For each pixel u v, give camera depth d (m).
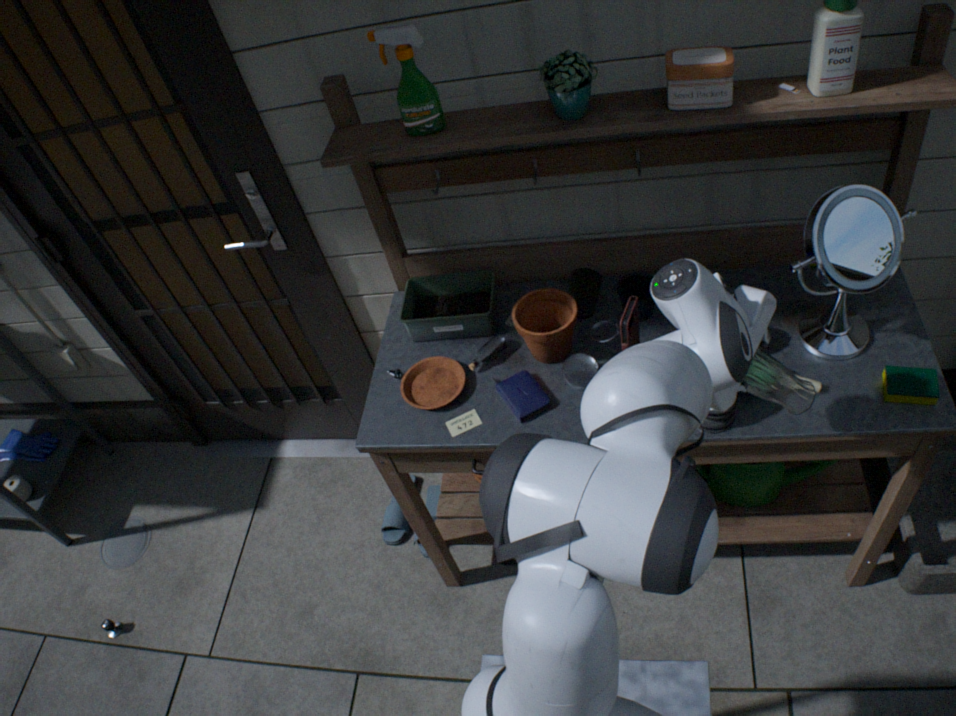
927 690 1.654
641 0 1.292
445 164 1.568
